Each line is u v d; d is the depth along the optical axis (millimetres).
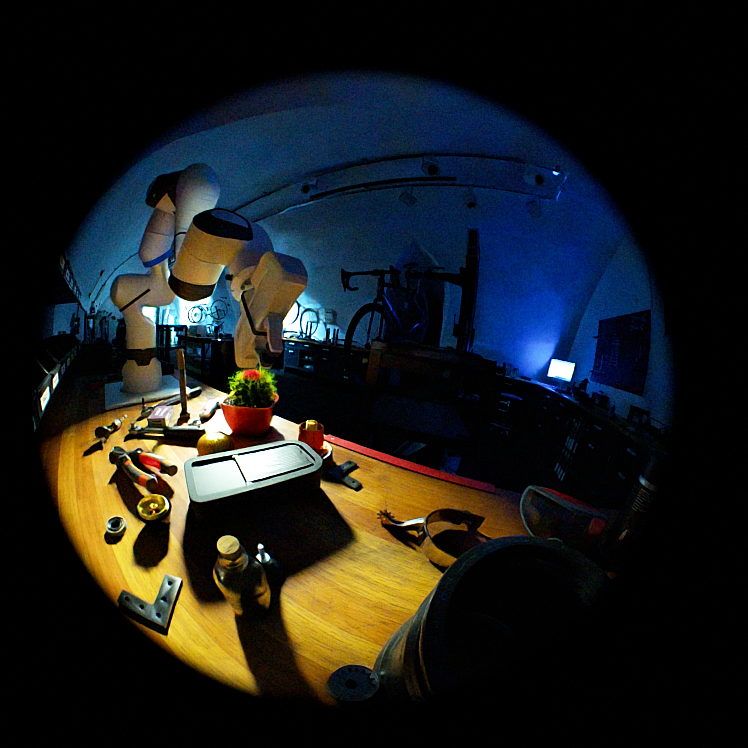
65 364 234
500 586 107
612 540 128
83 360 568
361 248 3483
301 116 773
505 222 1975
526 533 229
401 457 1706
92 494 149
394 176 1847
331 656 93
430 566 196
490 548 101
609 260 1386
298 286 243
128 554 114
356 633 118
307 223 3164
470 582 106
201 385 729
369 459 428
